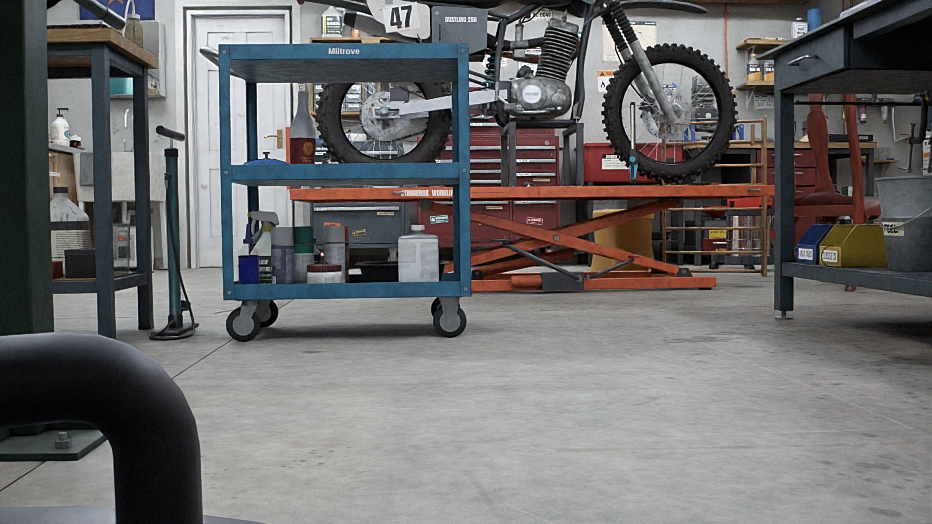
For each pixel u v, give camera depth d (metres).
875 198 4.102
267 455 1.279
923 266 2.301
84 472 1.189
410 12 4.206
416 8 4.207
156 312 3.379
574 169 6.855
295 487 1.122
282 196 6.806
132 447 0.115
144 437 0.115
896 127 7.005
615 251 4.220
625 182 6.489
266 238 2.622
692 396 1.671
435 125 4.291
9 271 1.332
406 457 1.264
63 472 1.189
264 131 6.789
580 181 4.189
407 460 1.248
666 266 4.239
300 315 3.223
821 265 2.684
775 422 1.444
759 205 5.484
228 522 0.187
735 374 1.898
